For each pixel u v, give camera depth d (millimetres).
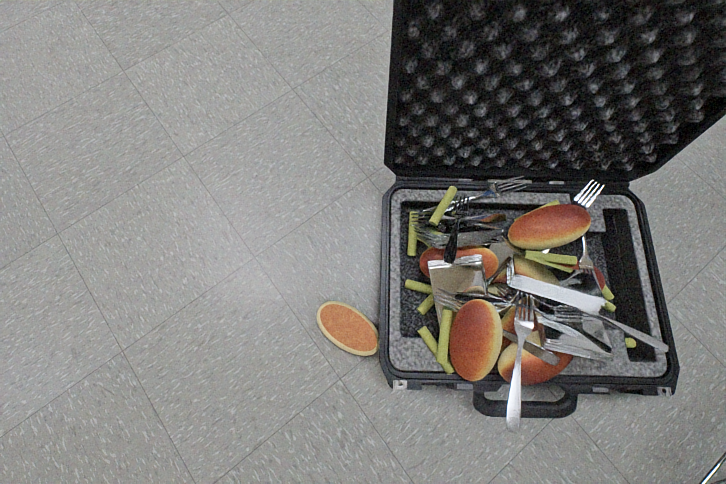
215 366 621
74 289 658
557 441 593
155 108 776
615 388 526
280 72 808
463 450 588
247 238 691
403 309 590
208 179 727
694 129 505
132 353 626
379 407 605
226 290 661
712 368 631
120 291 658
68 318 642
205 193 718
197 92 789
